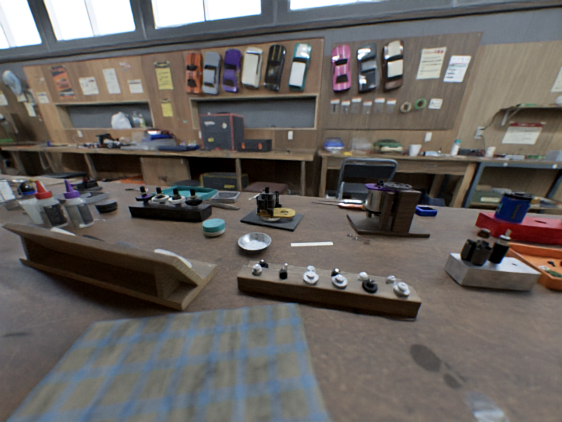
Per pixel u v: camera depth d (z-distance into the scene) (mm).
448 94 2026
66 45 2762
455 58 1911
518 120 1989
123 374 136
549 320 182
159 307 192
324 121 2394
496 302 202
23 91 3223
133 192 580
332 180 2638
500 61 1860
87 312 186
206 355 149
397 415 119
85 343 157
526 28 1743
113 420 113
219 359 146
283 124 2507
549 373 140
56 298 201
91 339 160
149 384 131
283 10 2083
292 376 136
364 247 302
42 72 2845
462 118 2085
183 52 2322
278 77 2113
